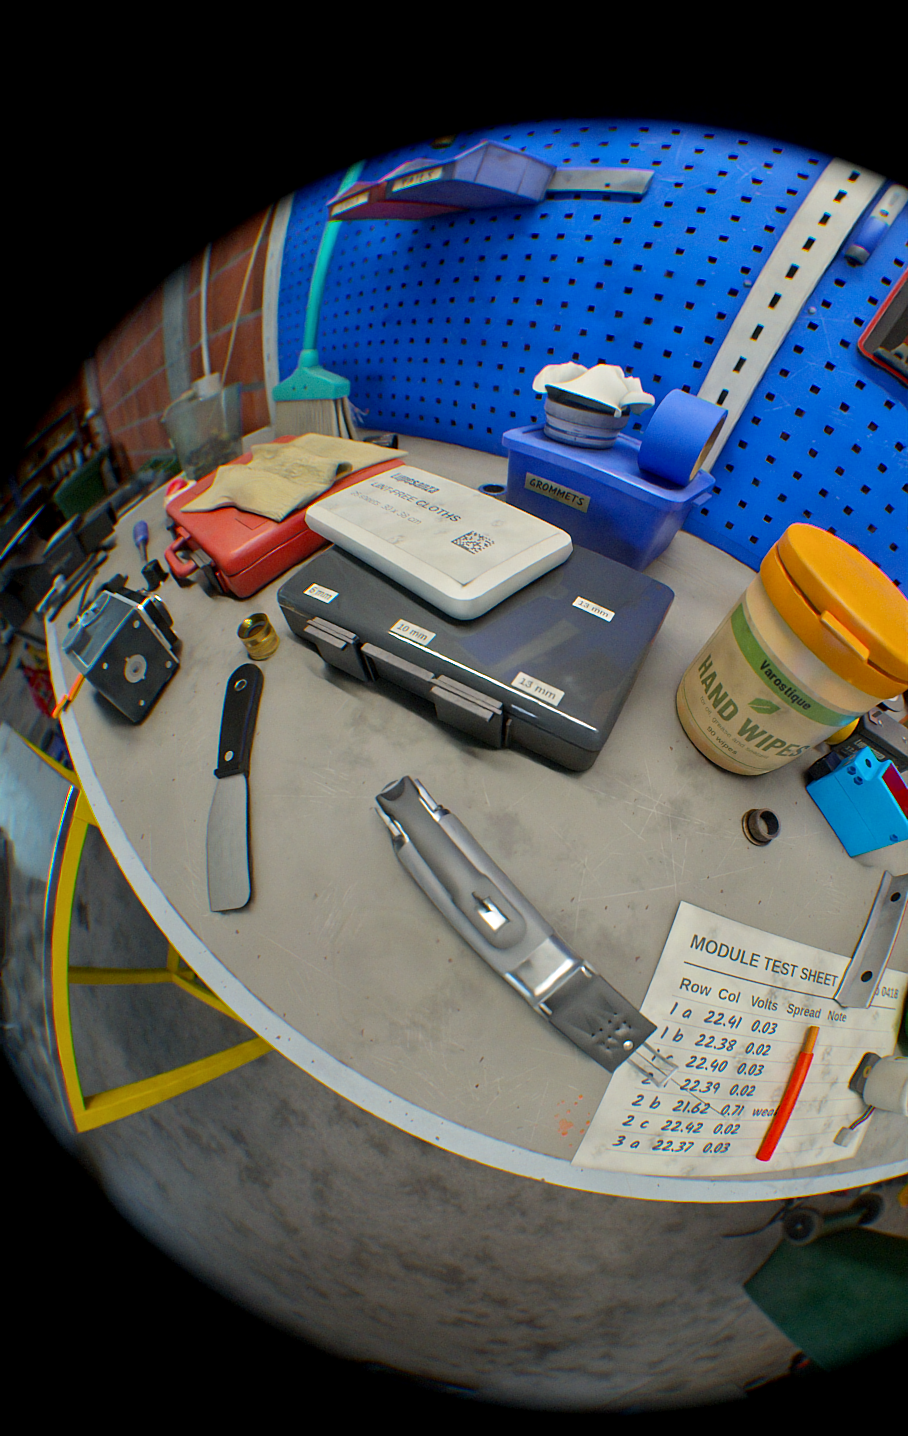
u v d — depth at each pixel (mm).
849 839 298
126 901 548
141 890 127
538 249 128
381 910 193
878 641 150
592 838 249
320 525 211
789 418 268
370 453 283
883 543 335
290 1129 492
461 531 226
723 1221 630
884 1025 241
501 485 376
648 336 234
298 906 176
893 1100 167
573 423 249
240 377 283
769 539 414
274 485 210
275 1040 133
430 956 191
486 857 190
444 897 173
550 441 272
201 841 164
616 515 301
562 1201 621
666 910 242
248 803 187
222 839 165
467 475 403
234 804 176
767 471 338
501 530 237
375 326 230
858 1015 240
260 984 146
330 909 183
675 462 244
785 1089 200
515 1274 391
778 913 262
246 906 162
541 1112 164
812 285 103
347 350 268
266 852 181
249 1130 417
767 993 233
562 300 204
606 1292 377
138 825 142
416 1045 165
